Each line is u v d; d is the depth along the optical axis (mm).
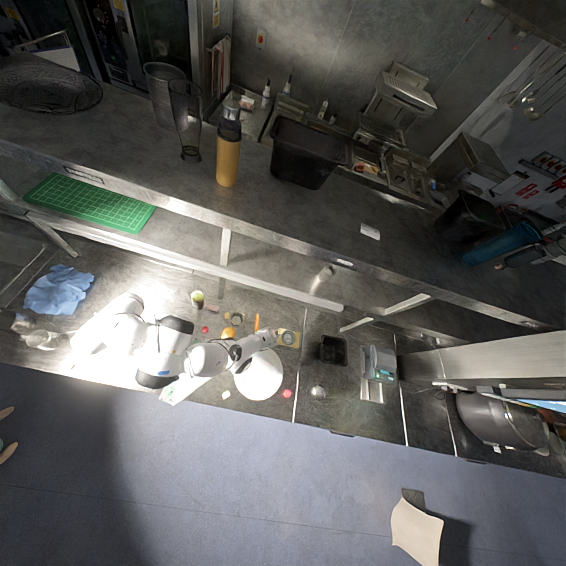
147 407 1638
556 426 1510
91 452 1447
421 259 787
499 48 1964
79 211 853
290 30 2114
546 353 788
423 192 2668
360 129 2316
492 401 1185
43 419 1459
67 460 1401
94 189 919
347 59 2212
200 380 1046
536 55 1960
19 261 1173
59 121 628
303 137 744
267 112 2532
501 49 1967
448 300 797
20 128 579
